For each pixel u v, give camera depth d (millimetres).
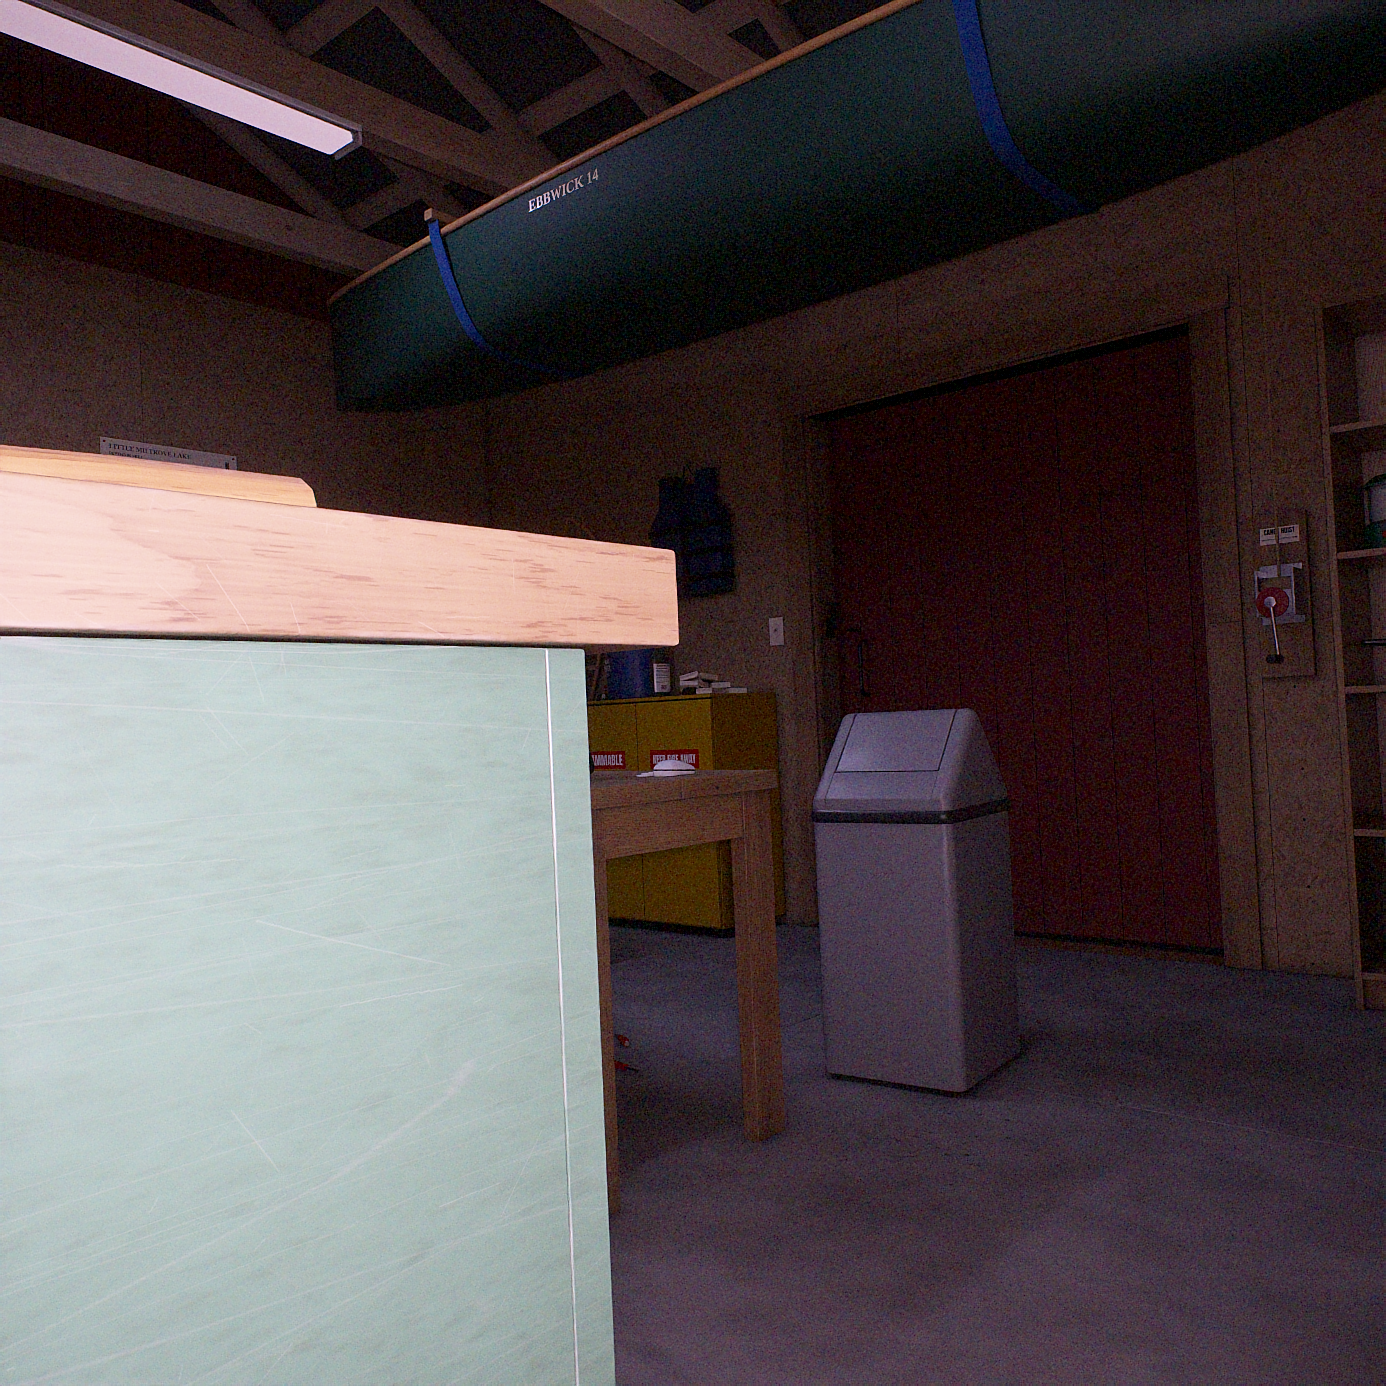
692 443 5168
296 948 336
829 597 4825
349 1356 342
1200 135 2554
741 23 3994
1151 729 4047
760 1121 2370
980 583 4460
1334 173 3509
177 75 3001
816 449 4809
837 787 2765
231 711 325
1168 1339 1569
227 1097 318
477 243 3555
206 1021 315
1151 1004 3299
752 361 4946
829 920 2754
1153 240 3858
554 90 4478
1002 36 2484
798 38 3973
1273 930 3640
